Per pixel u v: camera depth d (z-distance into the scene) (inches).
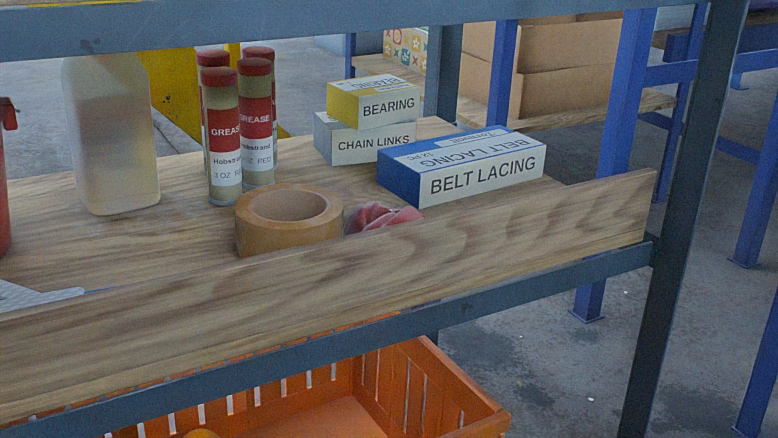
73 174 36.80
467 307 29.80
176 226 32.29
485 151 36.87
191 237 31.45
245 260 24.33
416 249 27.54
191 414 46.28
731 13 28.85
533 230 30.32
